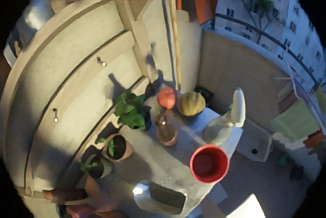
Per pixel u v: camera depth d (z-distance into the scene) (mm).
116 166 342
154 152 355
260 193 603
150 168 328
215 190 815
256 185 692
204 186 269
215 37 612
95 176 269
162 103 381
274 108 608
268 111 687
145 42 296
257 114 830
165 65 530
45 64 122
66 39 140
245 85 744
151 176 313
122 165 342
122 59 317
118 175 323
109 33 227
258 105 756
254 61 533
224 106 1159
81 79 207
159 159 340
